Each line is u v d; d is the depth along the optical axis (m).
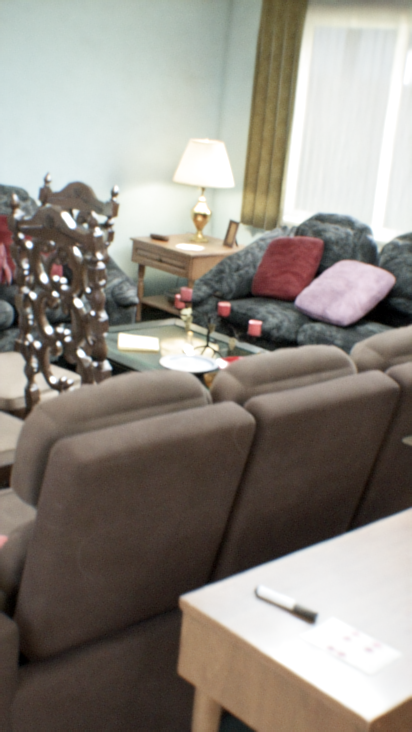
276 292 5.765
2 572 2.246
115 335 4.944
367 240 5.718
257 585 1.944
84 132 6.481
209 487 2.299
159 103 6.833
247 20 6.928
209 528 2.389
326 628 1.811
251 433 2.307
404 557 2.116
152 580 2.338
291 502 2.578
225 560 2.542
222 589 1.917
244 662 1.784
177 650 2.442
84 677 2.246
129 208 6.900
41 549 2.091
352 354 2.917
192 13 6.820
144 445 2.096
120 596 2.285
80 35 6.268
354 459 2.688
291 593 1.926
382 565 2.071
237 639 1.768
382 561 2.089
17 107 6.102
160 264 6.533
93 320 3.240
